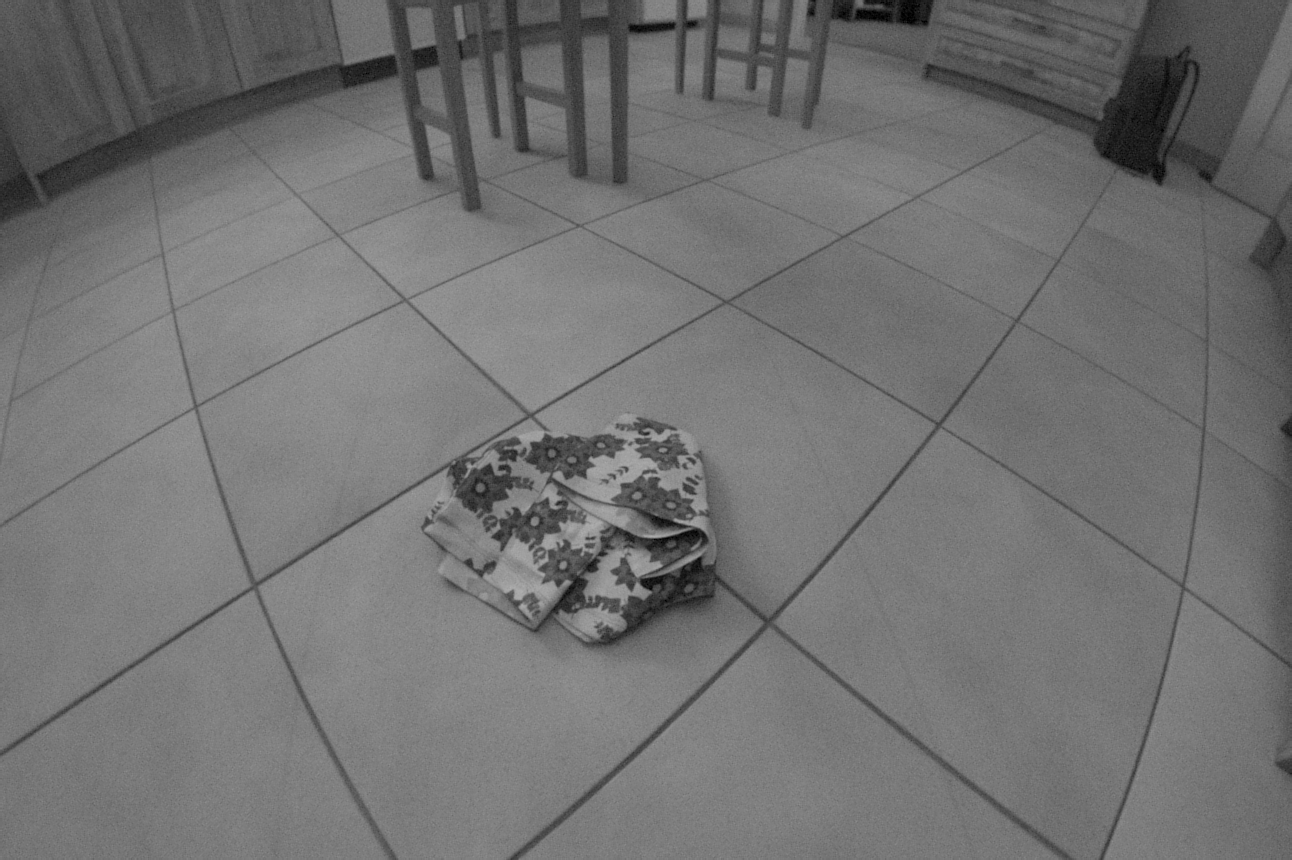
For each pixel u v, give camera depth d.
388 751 0.356
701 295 0.787
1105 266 0.945
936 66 2.234
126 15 1.249
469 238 0.918
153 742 0.330
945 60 2.153
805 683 0.403
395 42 0.927
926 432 0.599
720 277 0.824
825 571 0.475
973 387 0.657
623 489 0.492
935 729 0.370
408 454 0.567
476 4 1.104
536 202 1.024
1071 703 0.371
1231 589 0.428
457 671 0.405
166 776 0.314
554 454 0.527
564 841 0.320
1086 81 1.758
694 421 0.607
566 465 0.512
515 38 1.070
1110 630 0.415
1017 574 0.465
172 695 0.362
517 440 0.528
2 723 0.306
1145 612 0.423
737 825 0.329
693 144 1.289
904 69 2.448
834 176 1.166
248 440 0.575
